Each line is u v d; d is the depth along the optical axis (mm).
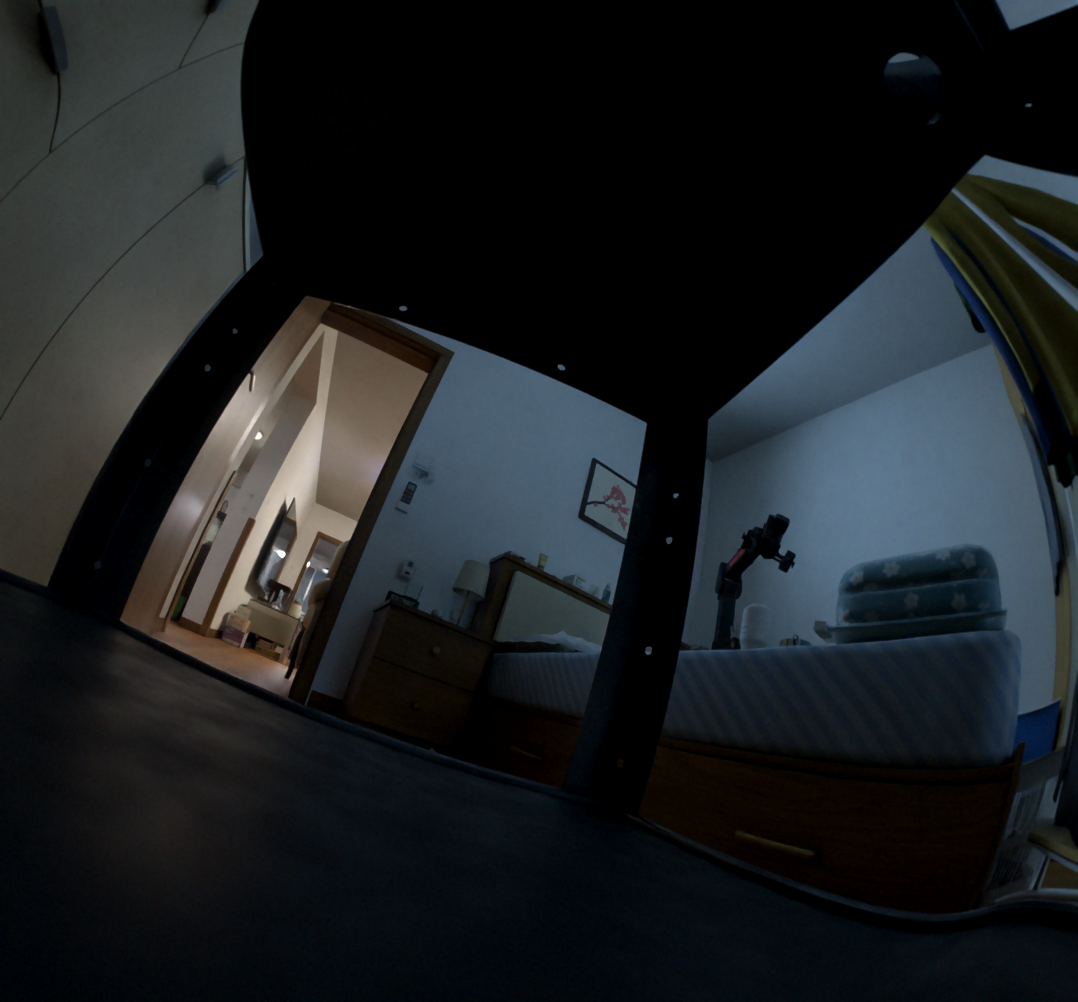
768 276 275
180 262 648
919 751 356
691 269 308
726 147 179
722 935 102
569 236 325
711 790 652
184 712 181
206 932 50
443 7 96
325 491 6589
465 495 2250
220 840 85
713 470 3092
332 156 282
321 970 54
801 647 624
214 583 3200
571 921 104
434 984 60
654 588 439
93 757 87
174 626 2776
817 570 1978
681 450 487
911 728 383
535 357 477
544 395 2553
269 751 185
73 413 575
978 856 148
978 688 287
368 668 1537
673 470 479
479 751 1527
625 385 485
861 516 1775
